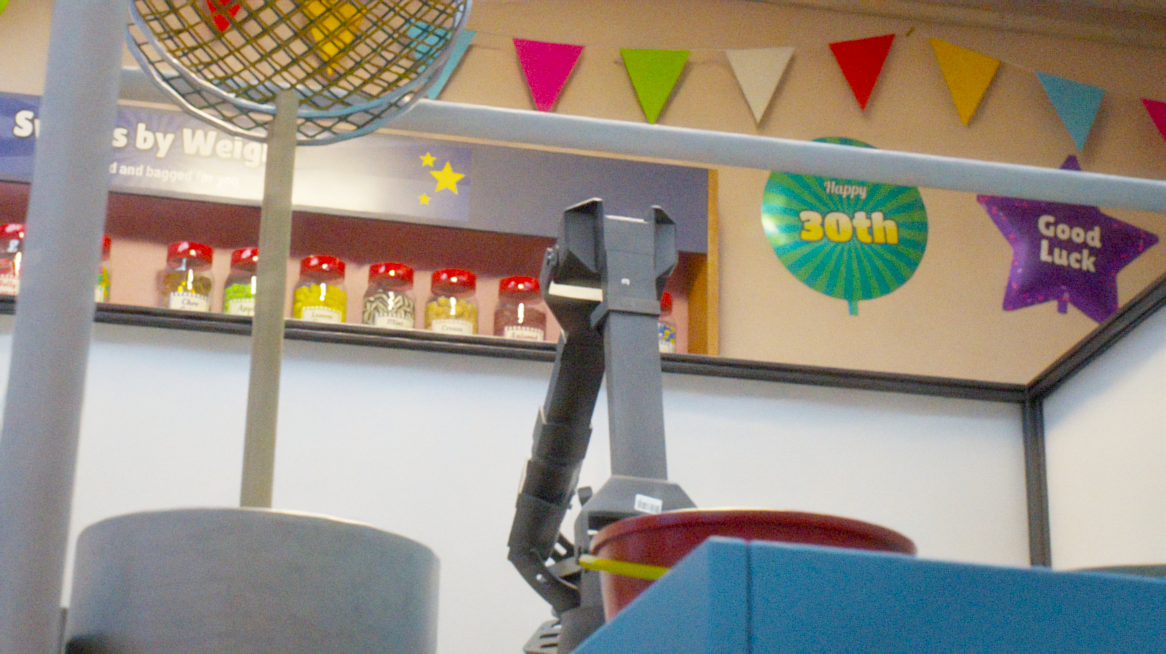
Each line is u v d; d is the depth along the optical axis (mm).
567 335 2143
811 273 5334
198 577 950
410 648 973
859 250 5363
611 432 1955
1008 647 696
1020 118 5580
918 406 2983
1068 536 2858
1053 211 5477
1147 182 1307
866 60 5530
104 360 2890
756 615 689
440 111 1260
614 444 1942
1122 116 5622
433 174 5124
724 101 5484
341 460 2874
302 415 2890
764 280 5323
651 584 1031
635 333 2002
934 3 5642
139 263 5116
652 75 5416
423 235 5236
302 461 2868
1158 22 5738
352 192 5081
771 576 694
